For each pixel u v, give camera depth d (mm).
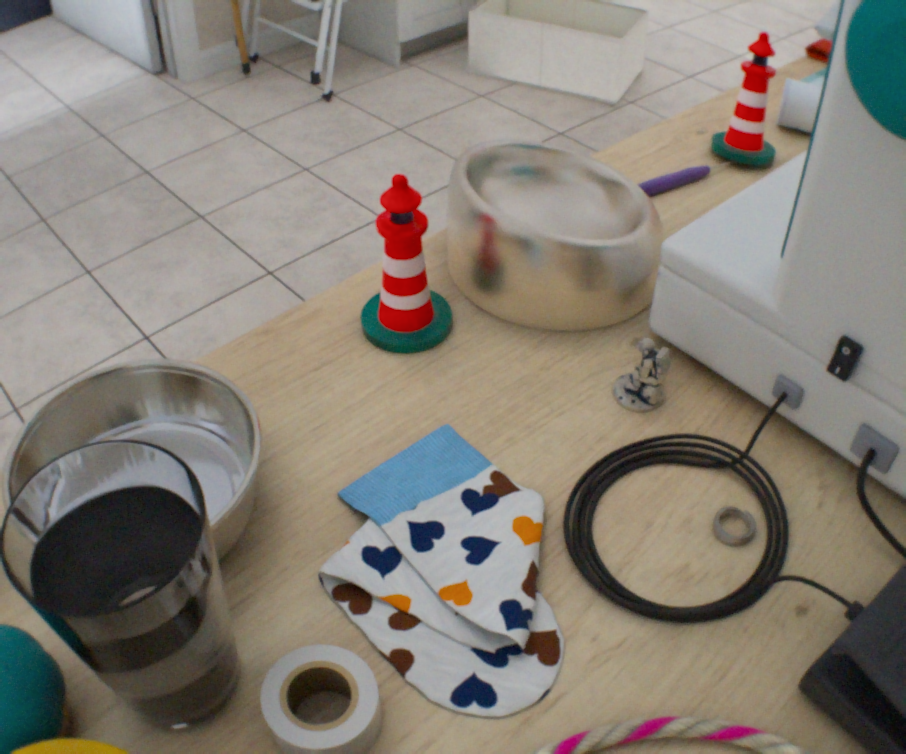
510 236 522
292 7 2655
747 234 502
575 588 419
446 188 2061
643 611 401
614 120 2324
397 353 541
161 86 2528
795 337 453
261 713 370
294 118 2335
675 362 535
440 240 627
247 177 2111
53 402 450
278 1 2605
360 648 396
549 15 2575
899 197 363
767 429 494
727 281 473
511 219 523
